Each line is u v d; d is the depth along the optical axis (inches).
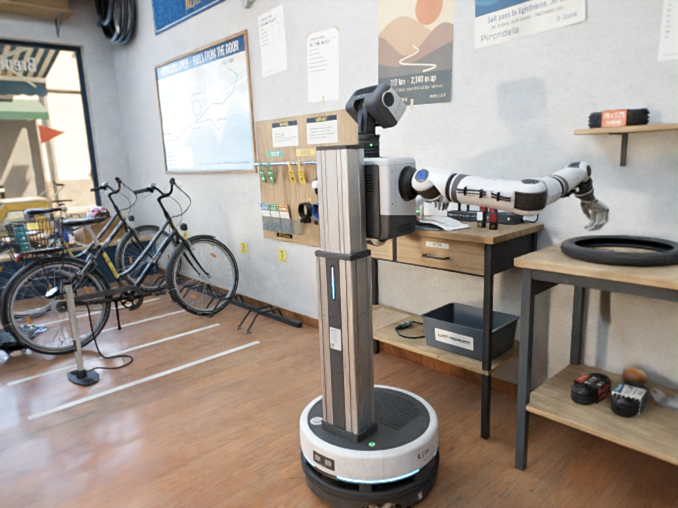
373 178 62.69
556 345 89.75
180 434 89.20
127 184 231.00
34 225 120.42
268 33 136.11
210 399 101.90
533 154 87.06
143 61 197.87
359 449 65.08
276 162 138.44
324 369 68.47
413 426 70.04
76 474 78.76
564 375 81.88
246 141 152.54
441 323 89.00
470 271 80.64
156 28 183.61
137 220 230.95
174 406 99.57
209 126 167.56
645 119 69.98
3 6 184.65
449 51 95.84
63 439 89.07
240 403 99.71
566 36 79.83
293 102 133.19
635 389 71.03
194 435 88.69
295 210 139.39
